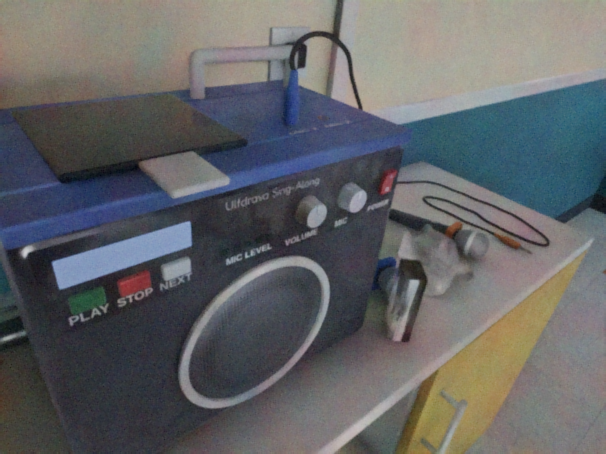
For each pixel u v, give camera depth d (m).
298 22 0.720
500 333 0.750
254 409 0.490
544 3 1.210
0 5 0.467
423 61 0.983
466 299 0.690
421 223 0.827
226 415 0.481
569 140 1.914
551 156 1.860
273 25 0.692
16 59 0.498
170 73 0.621
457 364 0.656
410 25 0.899
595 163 2.390
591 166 2.365
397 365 0.563
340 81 0.818
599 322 1.830
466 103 1.180
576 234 0.903
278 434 0.467
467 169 1.392
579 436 1.358
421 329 0.623
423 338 0.608
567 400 1.471
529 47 1.274
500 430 1.351
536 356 1.632
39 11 0.491
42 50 0.510
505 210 0.956
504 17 1.113
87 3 0.517
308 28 0.728
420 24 0.917
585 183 2.456
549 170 1.932
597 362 1.633
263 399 0.502
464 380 0.742
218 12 0.624
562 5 1.283
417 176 1.084
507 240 0.834
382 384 0.535
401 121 1.026
